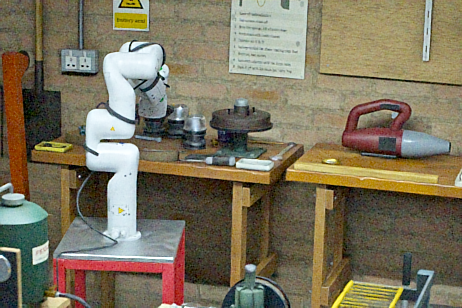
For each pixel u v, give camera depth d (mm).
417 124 4637
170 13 4777
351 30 4583
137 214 5061
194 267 5059
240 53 4740
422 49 4530
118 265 3937
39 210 3014
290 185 4846
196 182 4951
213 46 4769
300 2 4618
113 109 3964
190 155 4450
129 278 5155
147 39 4836
